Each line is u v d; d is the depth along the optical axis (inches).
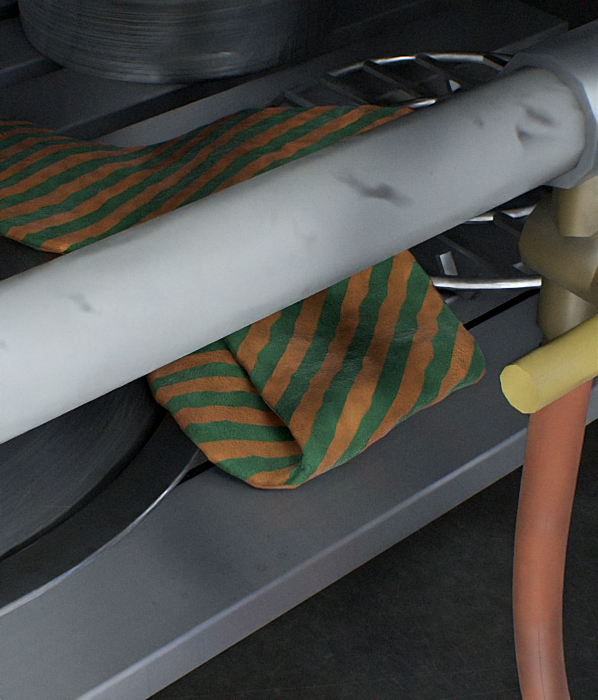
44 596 16.80
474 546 24.75
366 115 24.58
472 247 21.57
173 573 17.09
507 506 25.57
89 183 23.44
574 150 11.87
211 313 9.88
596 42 12.08
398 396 18.77
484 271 22.38
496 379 20.14
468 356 19.67
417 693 22.14
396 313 20.32
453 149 11.08
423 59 27.00
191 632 16.35
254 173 22.95
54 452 18.41
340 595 23.83
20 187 23.19
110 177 23.58
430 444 19.00
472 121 11.28
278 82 27.85
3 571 16.60
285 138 23.92
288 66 29.43
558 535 15.97
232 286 9.94
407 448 18.93
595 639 23.01
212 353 19.54
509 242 23.07
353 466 18.65
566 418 14.77
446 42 29.32
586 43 12.04
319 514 17.91
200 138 24.37
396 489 18.28
